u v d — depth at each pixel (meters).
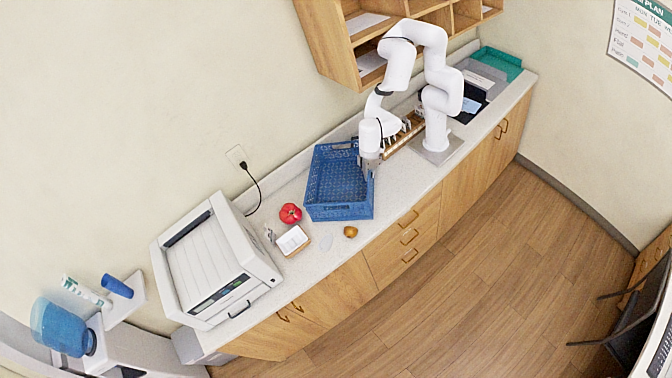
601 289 1.126
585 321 1.061
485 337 1.328
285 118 1.205
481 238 1.766
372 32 0.869
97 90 0.668
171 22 0.713
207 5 0.751
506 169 2.041
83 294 0.852
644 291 0.559
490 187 1.992
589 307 1.104
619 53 0.735
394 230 1.224
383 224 1.083
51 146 0.623
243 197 1.251
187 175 1.067
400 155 1.281
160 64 0.772
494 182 2.007
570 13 0.900
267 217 1.259
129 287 1.030
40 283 0.746
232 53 0.908
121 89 0.726
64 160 0.683
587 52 0.950
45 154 0.614
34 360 0.862
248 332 1.028
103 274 1.004
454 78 0.886
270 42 0.966
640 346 0.471
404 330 1.537
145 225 1.050
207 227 1.028
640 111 0.762
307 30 0.979
